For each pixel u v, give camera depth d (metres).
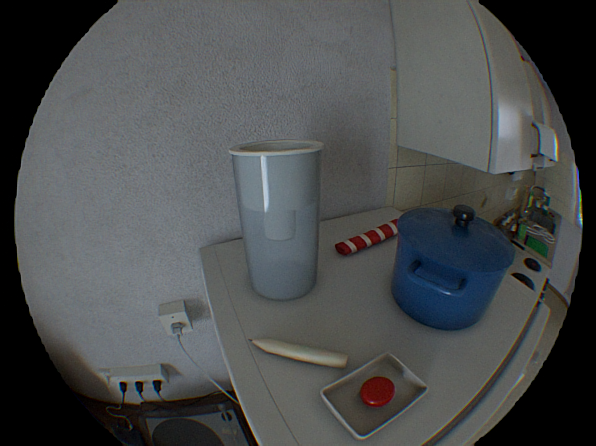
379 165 0.689
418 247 0.294
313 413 0.207
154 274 0.528
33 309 0.316
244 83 0.460
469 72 0.380
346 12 0.465
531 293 0.305
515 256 1.017
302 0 0.414
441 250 0.276
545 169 1.615
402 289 0.337
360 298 0.379
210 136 0.477
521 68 0.400
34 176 0.279
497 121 0.364
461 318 0.275
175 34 0.349
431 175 0.809
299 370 0.263
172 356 0.636
